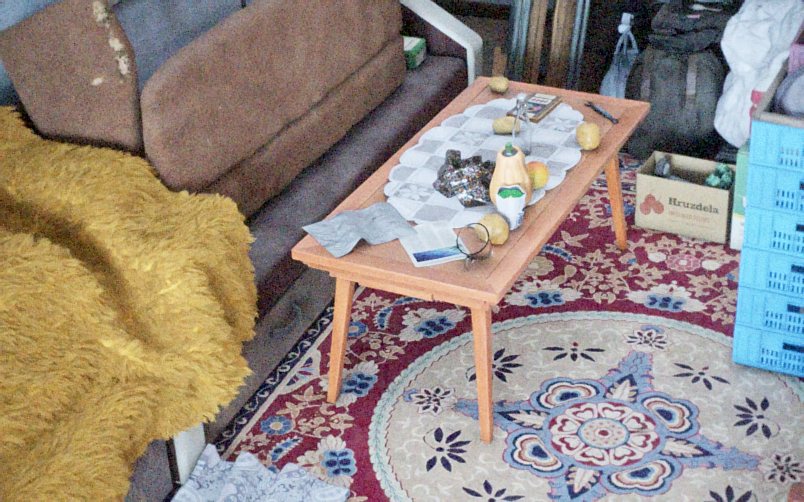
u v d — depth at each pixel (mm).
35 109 3954
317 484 3744
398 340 4370
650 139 5237
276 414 4068
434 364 4251
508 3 6626
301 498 3685
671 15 5239
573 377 4161
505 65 6041
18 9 4200
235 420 4051
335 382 4074
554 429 3951
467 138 4389
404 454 3886
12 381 3251
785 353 4188
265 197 4274
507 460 3843
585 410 4020
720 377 4124
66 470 3208
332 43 4477
